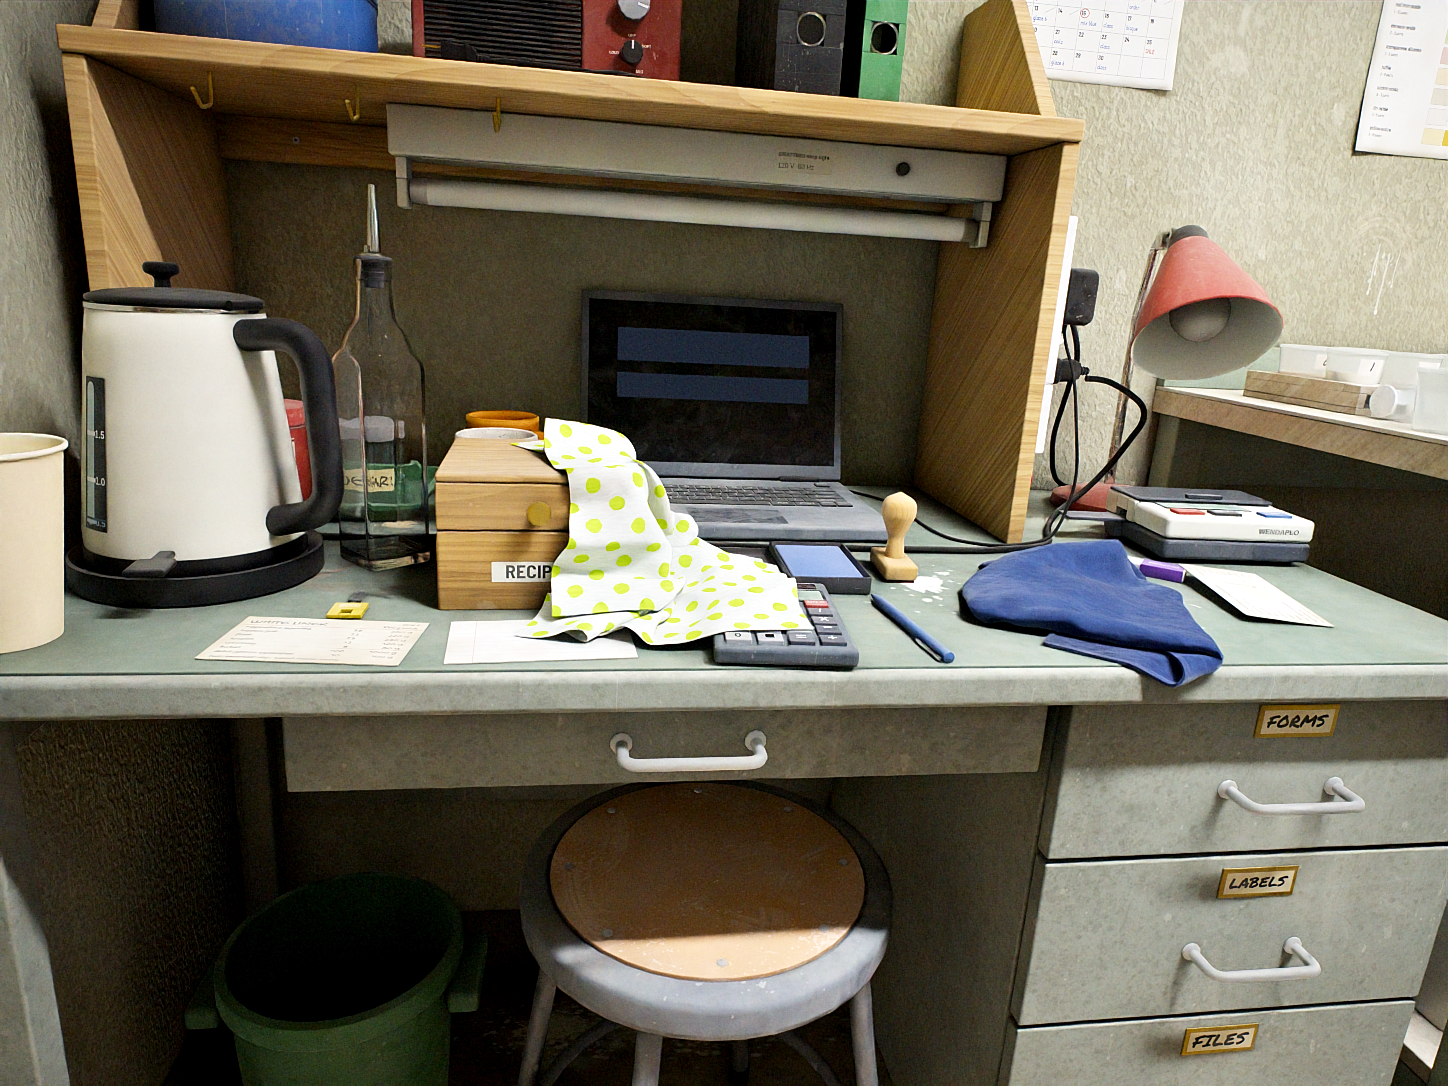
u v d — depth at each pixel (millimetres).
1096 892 739
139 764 959
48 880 797
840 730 667
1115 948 758
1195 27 1148
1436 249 1277
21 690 545
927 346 1207
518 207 932
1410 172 1241
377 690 578
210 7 777
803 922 807
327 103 900
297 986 1067
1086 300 965
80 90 742
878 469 1242
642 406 1121
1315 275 1261
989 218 1000
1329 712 723
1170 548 932
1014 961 771
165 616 649
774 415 1147
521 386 1144
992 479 1009
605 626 653
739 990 728
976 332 1056
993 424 1009
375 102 879
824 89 834
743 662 619
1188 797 727
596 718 636
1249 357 983
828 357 1158
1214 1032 798
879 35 864
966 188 972
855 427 1222
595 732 638
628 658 623
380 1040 905
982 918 831
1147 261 1107
